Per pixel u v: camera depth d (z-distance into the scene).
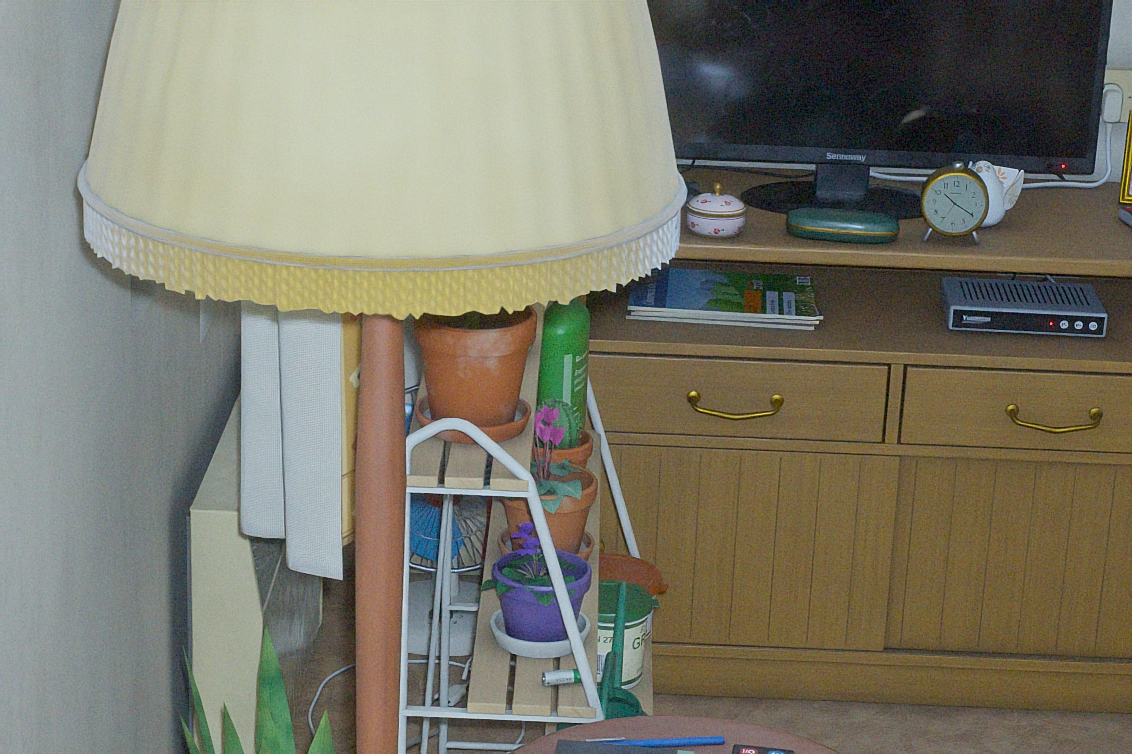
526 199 1.553
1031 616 3.673
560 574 2.409
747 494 3.605
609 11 1.598
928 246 3.479
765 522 3.619
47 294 1.992
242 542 2.640
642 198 1.631
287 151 1.527
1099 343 3.598
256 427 2.193
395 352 1.757
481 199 1.539
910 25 3.573
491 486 2.376
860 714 3.686
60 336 2.048
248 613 2.668
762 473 3.593
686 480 3.599
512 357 2.442
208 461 2.900
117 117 1.614
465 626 3.835
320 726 2.201
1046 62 3.587
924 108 3.613
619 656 2.842
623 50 1.613
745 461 3.588
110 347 2.267
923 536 3.634
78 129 2.086
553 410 2.785
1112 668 3.682
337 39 1.517
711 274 3.783
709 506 3.612
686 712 3.671
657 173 1.652
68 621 2.129
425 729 2.911
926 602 3.669
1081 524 3.623
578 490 2.730
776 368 3.532
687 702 3.702
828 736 3.615
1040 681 3.705
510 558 2.598
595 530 2.878
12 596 1.911
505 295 1.561
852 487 3.598
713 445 3.577
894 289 3.812
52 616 2.062
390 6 1.515
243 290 1.551
